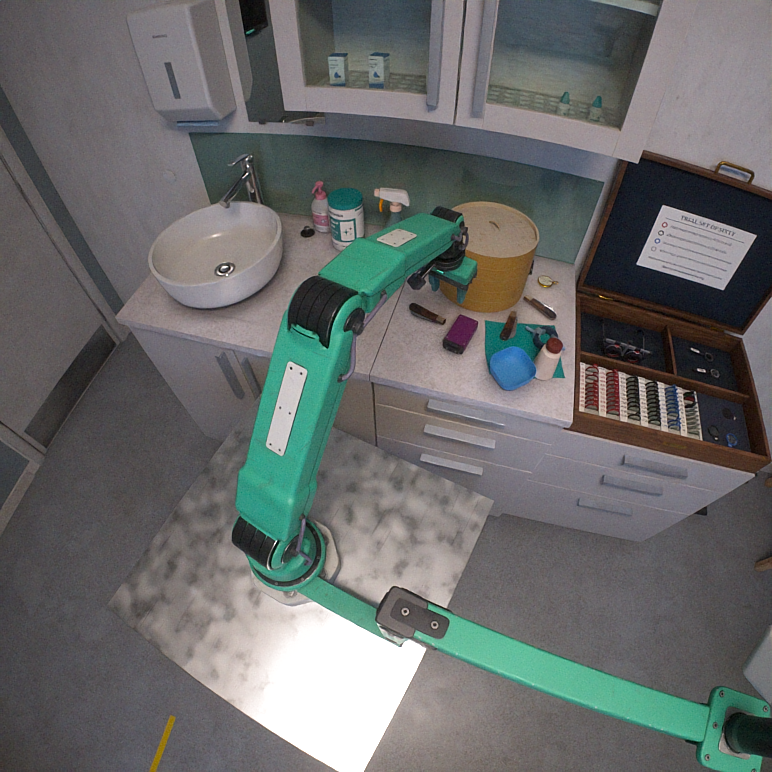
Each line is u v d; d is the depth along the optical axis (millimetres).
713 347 1215
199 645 692
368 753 597
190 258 1255
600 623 1479
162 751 1202
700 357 1191
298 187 1333
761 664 176
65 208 1665
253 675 667
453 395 1008
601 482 1238
